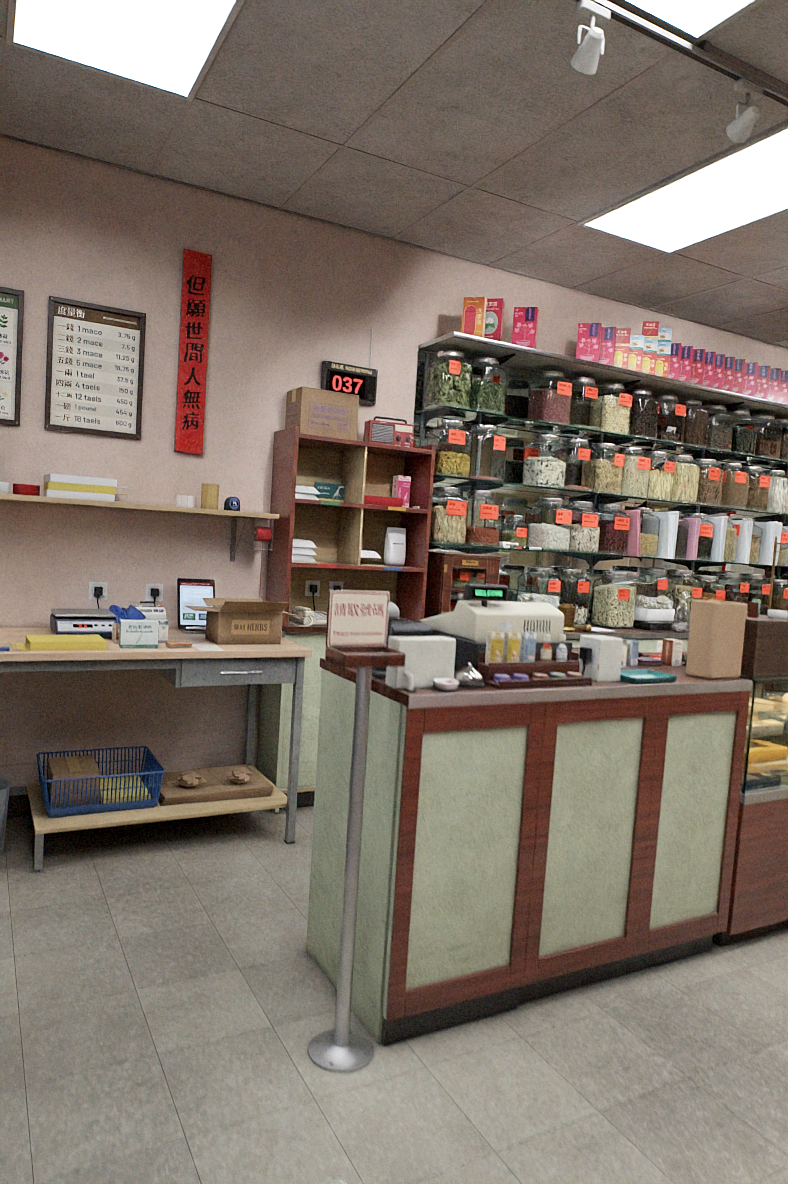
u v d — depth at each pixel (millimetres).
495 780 2119
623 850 2374
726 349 5283
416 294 4149
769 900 2719
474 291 4314
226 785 3438
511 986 2200
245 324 3736
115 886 2859
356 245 3964
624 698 2302
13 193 3231
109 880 2904
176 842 3295
